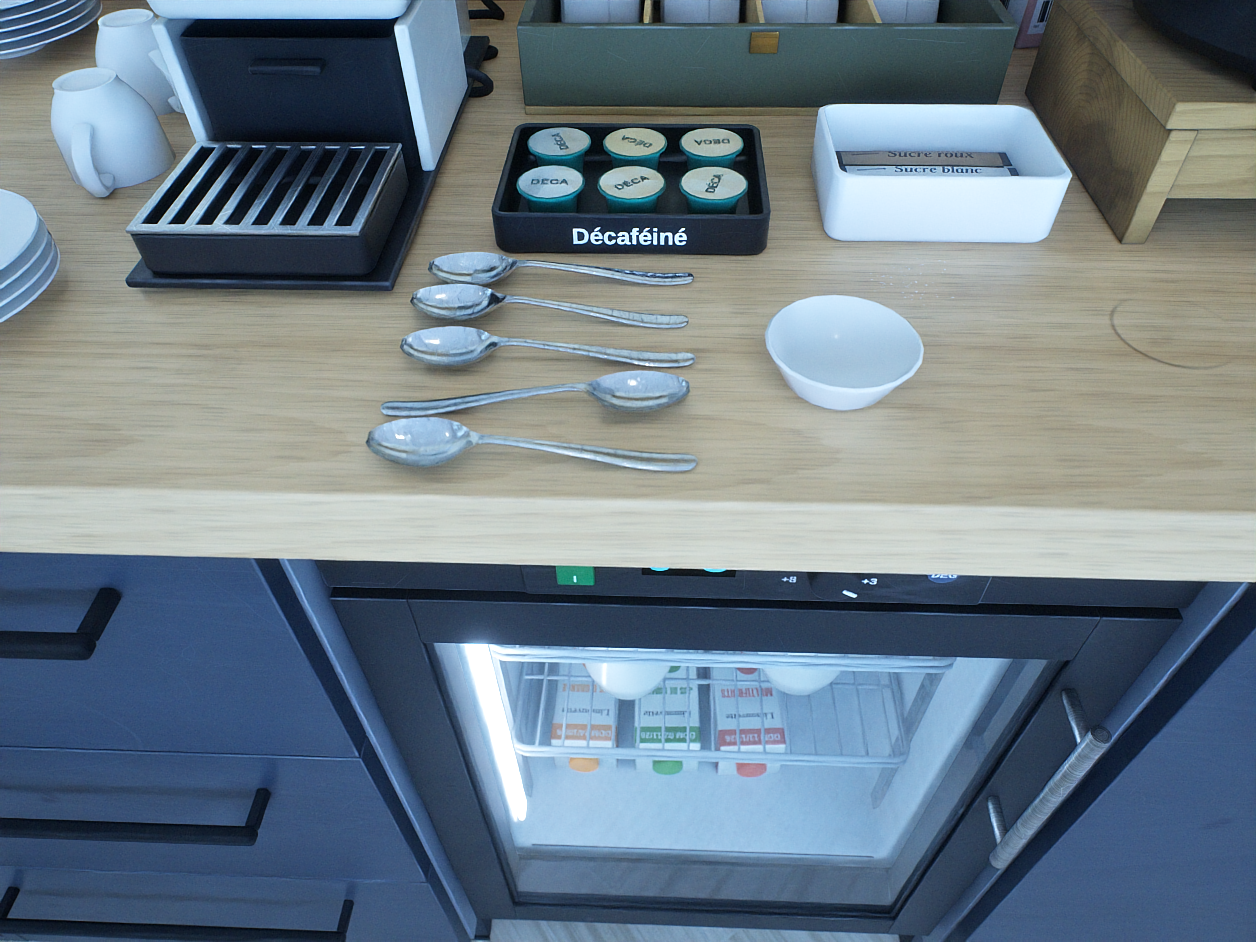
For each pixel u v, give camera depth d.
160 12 0.459
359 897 0.807
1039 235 0.472
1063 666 0.518
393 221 0.473
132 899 0.839
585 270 0.451
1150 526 0.349
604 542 0.370
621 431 0.380
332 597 0.490
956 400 0.391
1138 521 0.347
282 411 0.392
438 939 0.898
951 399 0.392
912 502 0.350
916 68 0.564
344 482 0.361
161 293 0.456
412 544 0.377
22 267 0.420
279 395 0.399
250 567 0.431
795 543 0.366
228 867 0.760
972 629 0.487
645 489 0.356
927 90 0.574
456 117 0.570
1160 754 0.538
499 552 0.378
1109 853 0.657
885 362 0.401
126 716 0.555
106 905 0.856
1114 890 0.715
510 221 0.462
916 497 0.351
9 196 0.453
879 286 0.453
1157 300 0.441
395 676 0.550
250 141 0.512
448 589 0.486
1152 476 0.358
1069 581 0.457
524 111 0.601
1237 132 0.433
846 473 0.361
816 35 0.552
